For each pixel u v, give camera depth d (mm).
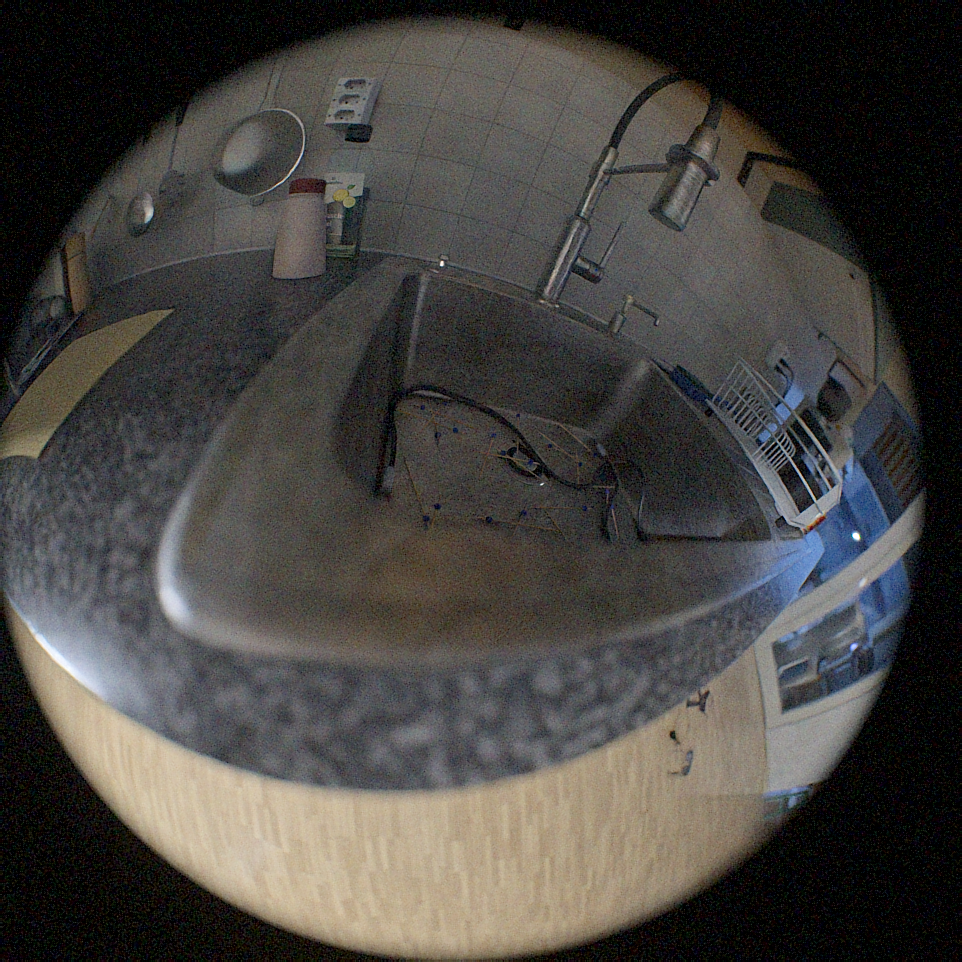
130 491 52
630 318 486
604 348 392
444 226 354
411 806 478
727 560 116
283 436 84
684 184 88
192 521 55
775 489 239
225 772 347
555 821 477
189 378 89
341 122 146
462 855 365
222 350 108
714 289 374
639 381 419
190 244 246
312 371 109
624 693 62
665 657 72
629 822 436
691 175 76
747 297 354
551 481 403
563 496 391
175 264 251
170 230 194
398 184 281
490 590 72
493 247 389
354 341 134
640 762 642
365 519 75
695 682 67
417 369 412
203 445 73
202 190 165
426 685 55
